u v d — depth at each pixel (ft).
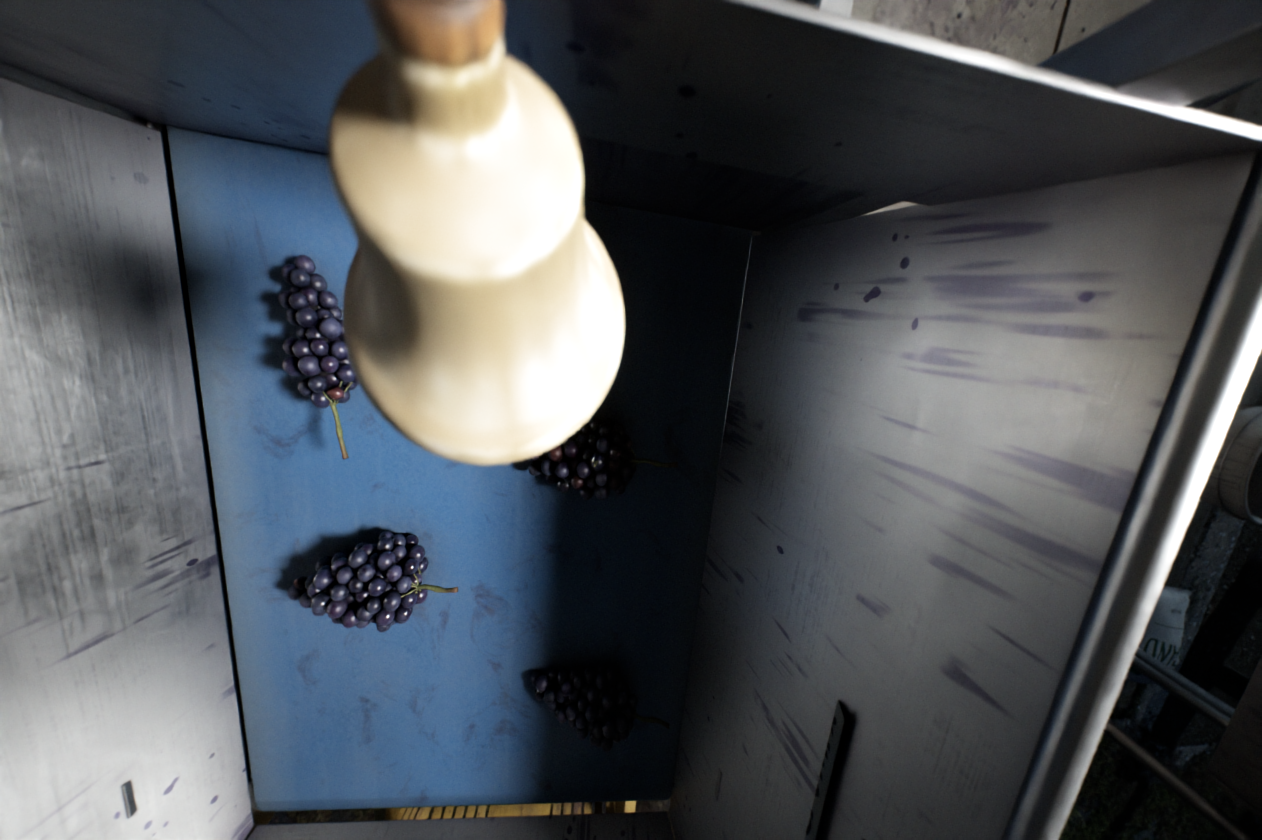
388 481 1.163
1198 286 0.413
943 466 0.639
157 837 1.074
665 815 1.526
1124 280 0.461
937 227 0.653
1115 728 3.588
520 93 0.213
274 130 0.834
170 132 0.930
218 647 1.161
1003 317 0.568
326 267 1.027
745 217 0.978
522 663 1.346
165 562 1.016
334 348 0.969
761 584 1.048
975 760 0.592
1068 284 0.505
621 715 1.256
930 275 0.662
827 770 0.824
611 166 0.758
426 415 0.308
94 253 0.836
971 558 0.600
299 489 1.139
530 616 1.311
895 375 0.715
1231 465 3.260
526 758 1.432
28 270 0.758
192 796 1.144
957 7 3.825
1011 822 0.548
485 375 0.283
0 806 0.807
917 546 0.675
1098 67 0.353
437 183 0.189
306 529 1.165
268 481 1.124
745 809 1.096
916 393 0.680
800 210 0.860
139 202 0.890
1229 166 0.397
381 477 1.158
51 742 0.864
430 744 1.373
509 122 0.197
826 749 0.843
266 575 1.181
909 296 0.694
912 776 0.677
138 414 0.933
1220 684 6.171
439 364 0.274
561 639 1.343
